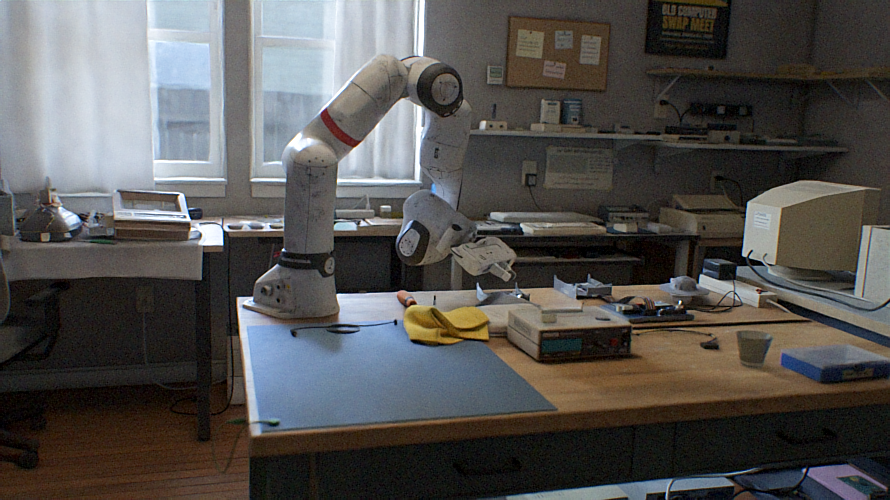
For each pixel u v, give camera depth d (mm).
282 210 3487
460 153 1837
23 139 3073
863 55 3772
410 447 1195
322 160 1614
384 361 1435
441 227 1838
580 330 1479
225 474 2623
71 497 2434
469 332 1615
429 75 1693
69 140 3101
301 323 1678
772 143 3805
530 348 1488
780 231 2094
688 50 3895
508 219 3417
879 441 1459
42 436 2867
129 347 3408
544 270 3794
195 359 3496
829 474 2417
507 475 1251
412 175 3557
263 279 1772
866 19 3752
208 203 3393
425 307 1602
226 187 3402
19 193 3181
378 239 3247
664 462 1331
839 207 2087
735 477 2393
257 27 3453
